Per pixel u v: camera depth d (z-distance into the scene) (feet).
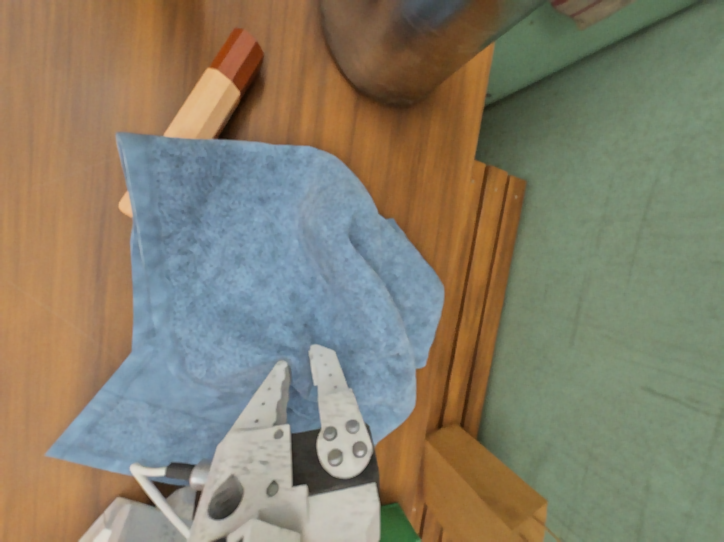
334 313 0.602
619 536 1.773
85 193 0.497
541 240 2.397
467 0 0.421
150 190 0.437
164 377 0.548
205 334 0.538
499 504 1.811
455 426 2.513
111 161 0.507
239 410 0.634
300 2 0.610
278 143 0.631
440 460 2.225
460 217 0.919
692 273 1.599
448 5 0.435
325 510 0.300
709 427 1.492
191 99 0.492
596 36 2.004
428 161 0.827
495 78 2.595
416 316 0.820
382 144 0.750
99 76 0.484
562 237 2.247
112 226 0.521
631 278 1.839
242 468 0.330
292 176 0.605
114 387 0.514
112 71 0.490
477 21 0.455
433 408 2.419
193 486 0.361
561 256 2.240
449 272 0.932
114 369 0.554
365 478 0.325
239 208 0.584
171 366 0.523
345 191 0.527
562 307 2.198
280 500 0.297
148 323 0.554
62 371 0.519
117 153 0.509
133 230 0.473
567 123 2.295
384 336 0.535
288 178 0.607
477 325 2.522
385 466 0.928
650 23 1.849
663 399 1.655
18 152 0.454
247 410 0.432
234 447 0.354
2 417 0.491
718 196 1.539
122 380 0.516
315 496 0.313
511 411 2.495
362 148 0.726
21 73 0.443
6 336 0.478
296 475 0.331
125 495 0.595
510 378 2.533
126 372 0.517
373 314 0.527
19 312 0.481
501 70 2.481
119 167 0.513
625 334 1.839
